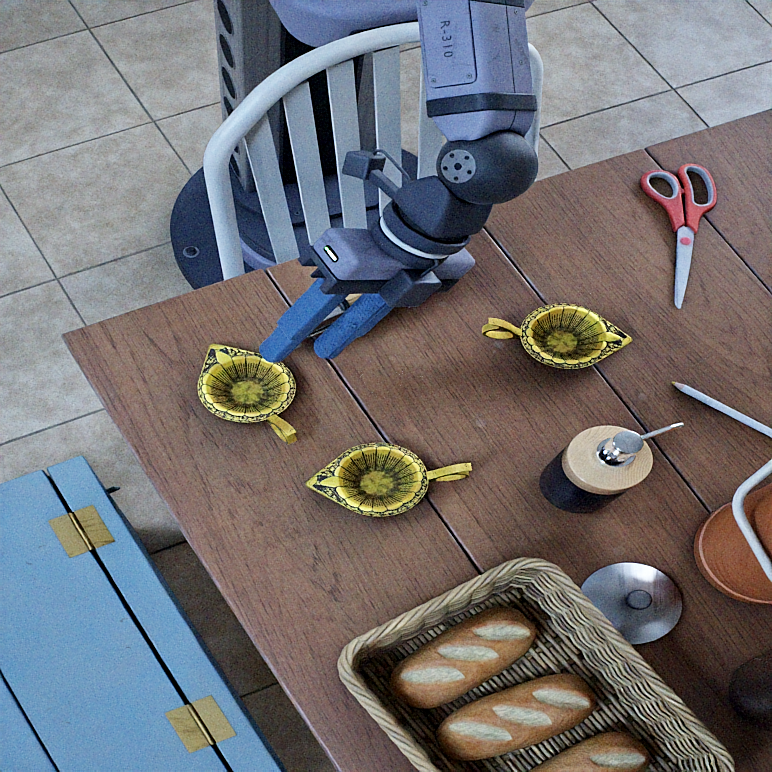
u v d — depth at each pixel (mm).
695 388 1156
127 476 1853
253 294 1158
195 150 2111
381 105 1282
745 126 1295
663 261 1213
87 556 1343
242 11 1409
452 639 986
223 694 1293
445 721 974
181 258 1964
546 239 1212
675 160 1267
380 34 1172
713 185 1244
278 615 1032
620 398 1149
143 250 2021
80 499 1370
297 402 1116
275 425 1067
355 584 1049
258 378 1117
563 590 992
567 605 1005
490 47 817
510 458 1110
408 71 2223
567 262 1203
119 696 1282
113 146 2101
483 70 819
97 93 2146
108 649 1302
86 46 2189
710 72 2287
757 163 1275
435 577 1058
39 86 2143
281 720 1719
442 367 1143
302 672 1013
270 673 1747
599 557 1078
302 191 1351
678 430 1136
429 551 1067
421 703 975
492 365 1148
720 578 1047
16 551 1339
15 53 2170
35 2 2224
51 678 1284
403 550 1066
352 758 987
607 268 1204
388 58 1218
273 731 1712
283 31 1476
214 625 1769
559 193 1236
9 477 1836
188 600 1781
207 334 1137
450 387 1135
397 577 1055
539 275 1194
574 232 1218
